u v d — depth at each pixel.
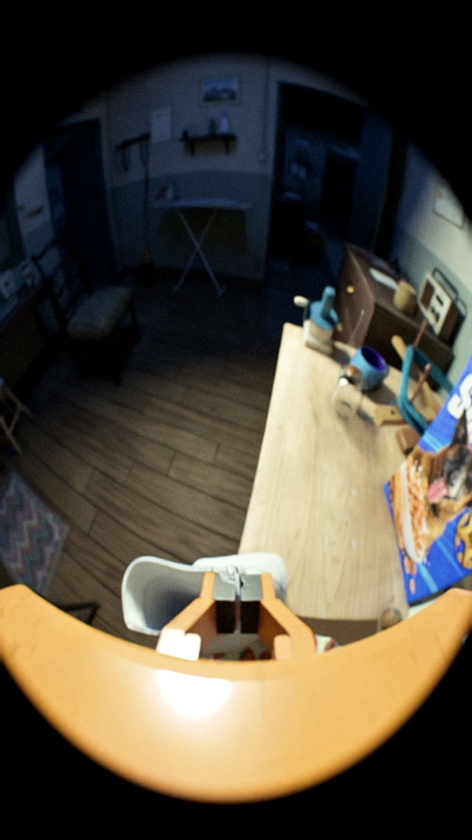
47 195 1.162
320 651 0.241
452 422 0.208
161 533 1.107
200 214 2.103
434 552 0.221
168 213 2.167
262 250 2.193
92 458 1.312
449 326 0.494
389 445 0.443
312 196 4.712
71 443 1.360
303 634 0.058
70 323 1.335
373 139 0.765
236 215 2.015
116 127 1.382
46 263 1.531
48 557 0.937
